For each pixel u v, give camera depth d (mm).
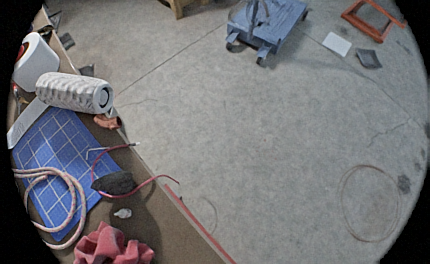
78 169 390
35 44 418
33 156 397
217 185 1283
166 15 2004
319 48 1828
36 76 449
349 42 1886
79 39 1869
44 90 382
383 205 1215
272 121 1486
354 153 1382
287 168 1335
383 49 1873
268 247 1126
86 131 427
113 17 2007
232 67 1704
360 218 1185
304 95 1591
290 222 1187
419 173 1300
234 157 1364
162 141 1408
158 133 1434
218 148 1391
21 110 453
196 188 1274
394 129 1469
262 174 1317
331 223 1179
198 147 1392
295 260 1090
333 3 2182
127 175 339
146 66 1701
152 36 1864
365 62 1758
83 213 345
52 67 488
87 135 423
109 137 426
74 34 1906
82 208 349
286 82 1644
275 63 1731
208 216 1202
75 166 392
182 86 1613
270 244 1133
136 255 296
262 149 1391
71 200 362
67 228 337
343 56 1770
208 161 1350
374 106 1560
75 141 416
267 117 1500
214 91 1596
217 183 1289
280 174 1318
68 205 357
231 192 1265
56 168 377
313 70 1706
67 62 521
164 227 351
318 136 1438
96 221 350
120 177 329
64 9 2135
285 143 1412
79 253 282
